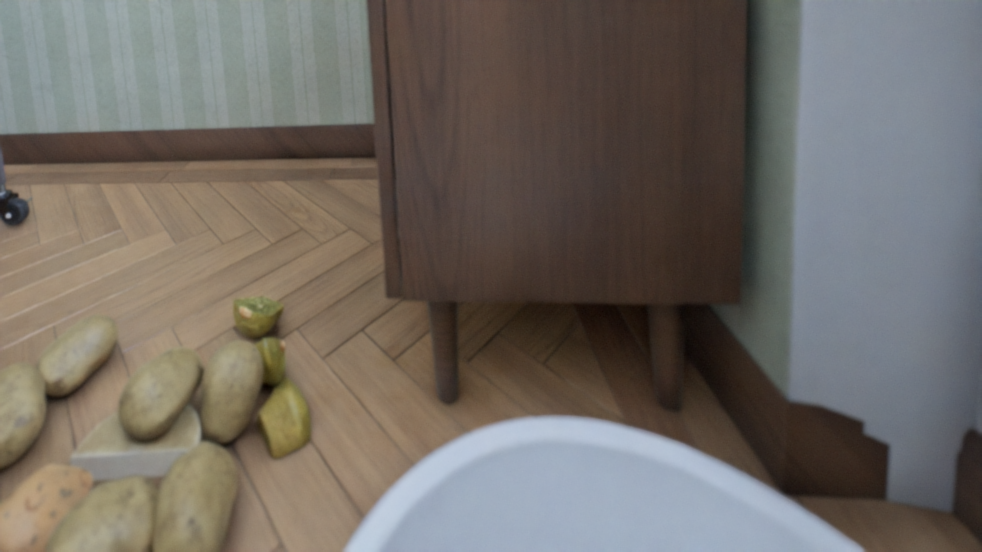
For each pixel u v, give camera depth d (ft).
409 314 2.285
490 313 2.258
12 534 1.324
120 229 3.198
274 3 4.022
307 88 4.080
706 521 1.076
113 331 2.099
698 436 1.649
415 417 1.782
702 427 1.678
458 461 1.133
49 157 4.361
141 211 3.417
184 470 1.449
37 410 1.736
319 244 2.887
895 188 1.329
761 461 1.550
